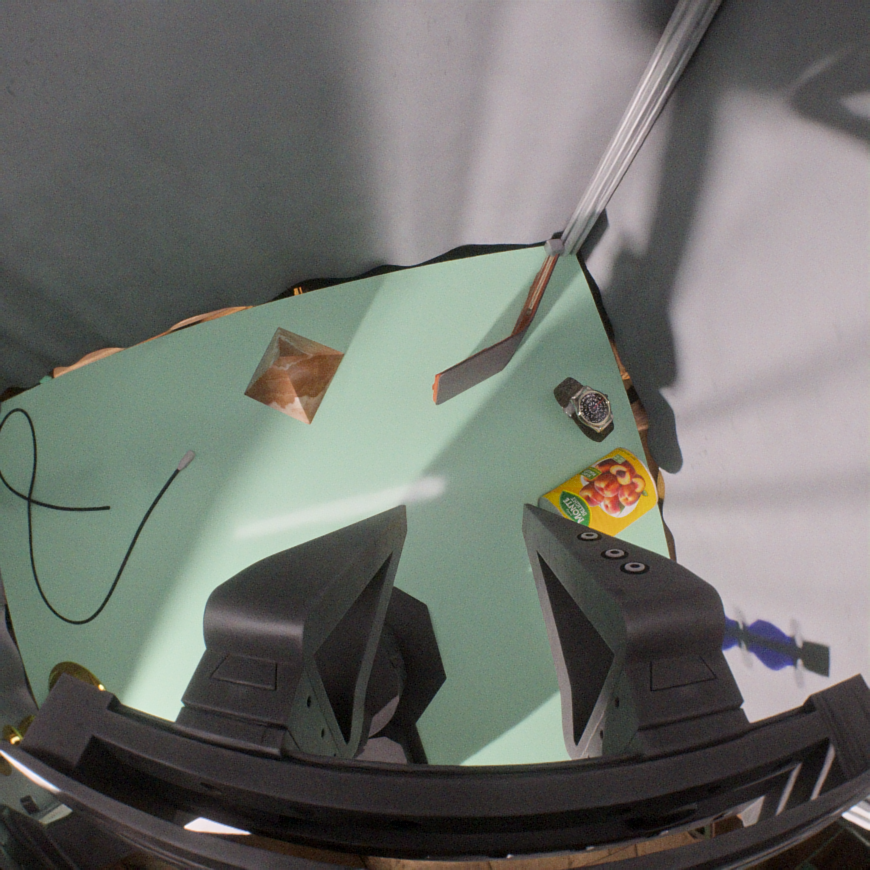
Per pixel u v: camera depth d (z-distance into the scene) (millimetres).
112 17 129
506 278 538
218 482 479
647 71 262
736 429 342
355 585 94
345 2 190
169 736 52
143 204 302
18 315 354
